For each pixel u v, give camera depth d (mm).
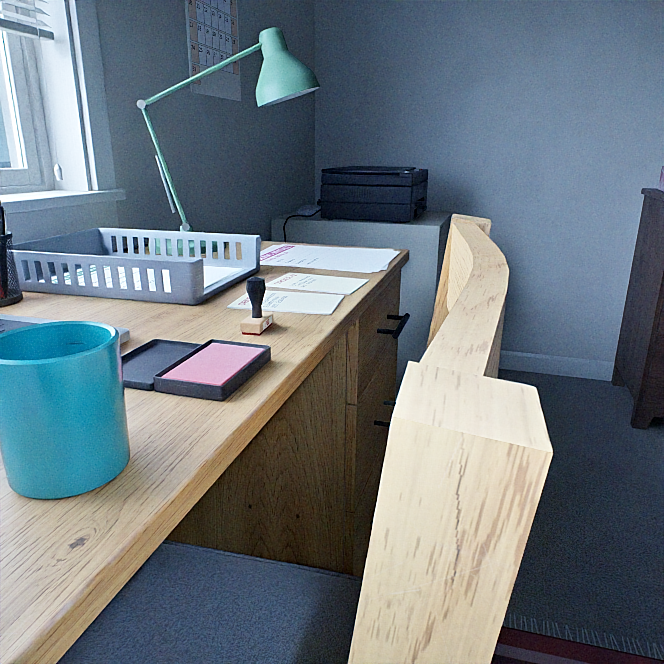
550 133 2168
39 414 323
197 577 628
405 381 133
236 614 575
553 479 1656
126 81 1213
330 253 1155
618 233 2202
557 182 2213
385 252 1171
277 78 1092
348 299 815
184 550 677
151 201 1342
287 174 2178
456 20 2149
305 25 2210
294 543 1049
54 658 260
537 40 2089
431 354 162
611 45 2025
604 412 2083
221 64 1112
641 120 2066
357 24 2258
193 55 1450
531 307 2387
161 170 1166
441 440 115
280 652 528
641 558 1336
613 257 2233
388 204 1890
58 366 318
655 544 1384
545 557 1338
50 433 328
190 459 392
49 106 1025
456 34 2163
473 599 125
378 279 942
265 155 1959
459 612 127
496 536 118
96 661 526
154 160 1338
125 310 751
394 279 1161
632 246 2201
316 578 633
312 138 2419
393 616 132
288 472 1004
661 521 1471
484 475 115
